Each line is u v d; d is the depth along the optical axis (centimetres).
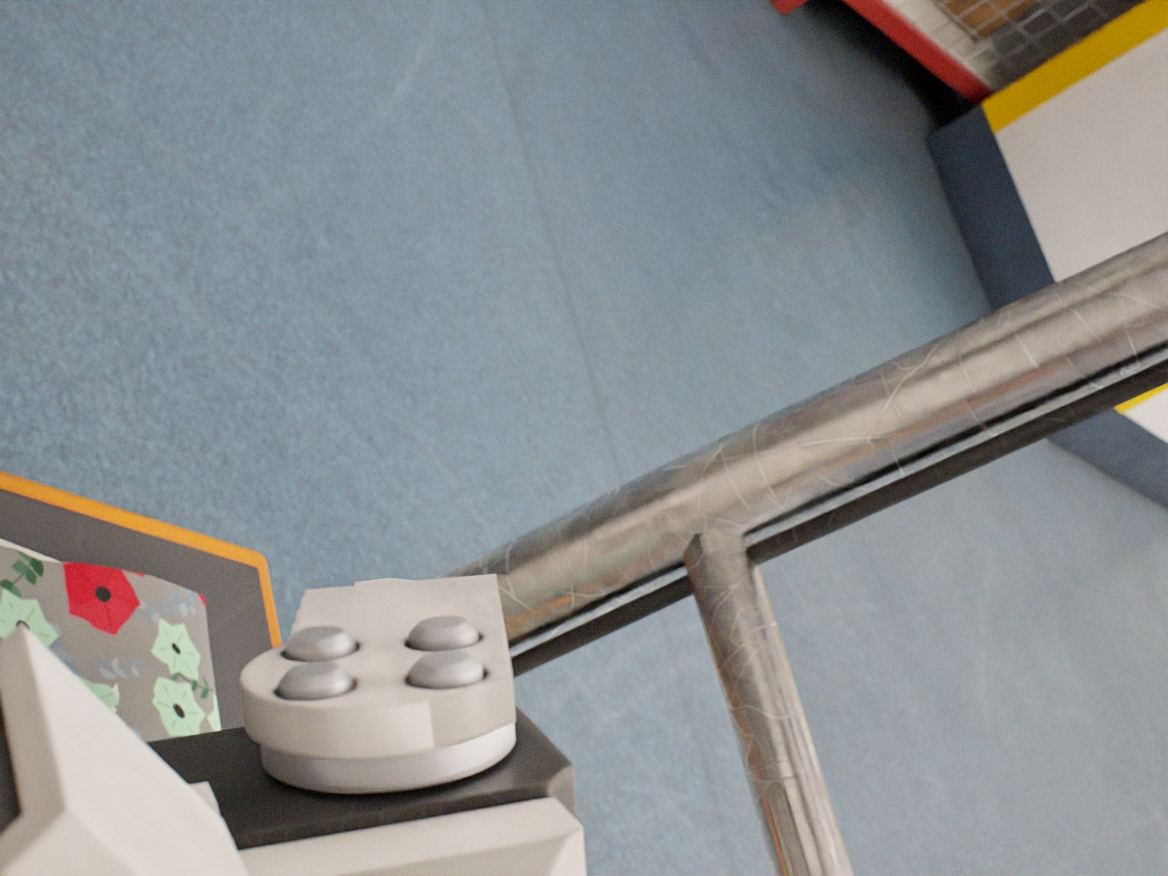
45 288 137.1
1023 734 235.7
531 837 15.5
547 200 203.1
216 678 52.3
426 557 157.6
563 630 56.2
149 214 150.2
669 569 54.6
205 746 17.6
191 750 17.5
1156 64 297.0
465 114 197.9
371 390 162.5
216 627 53.2
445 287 179.3
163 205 152.1
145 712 48.6
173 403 142.1
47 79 148.0
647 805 165.8
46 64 148.8
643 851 162.2
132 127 153.6
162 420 140.3
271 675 16.9
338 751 16.0
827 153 277.3
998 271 303.6
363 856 15.4
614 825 160.7
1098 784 247.1
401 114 187.7
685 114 243.0
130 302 143.6
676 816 168.5
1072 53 304.8
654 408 200.2
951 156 312.9
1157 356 50.7
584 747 162.5
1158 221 291.1
